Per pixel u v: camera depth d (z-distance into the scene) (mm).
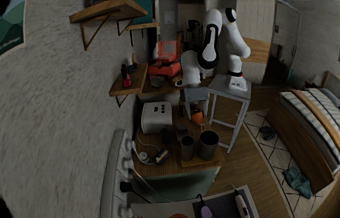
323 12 926
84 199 173
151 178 530
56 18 116
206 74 2960
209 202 388
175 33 3802
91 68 299
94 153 278
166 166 526
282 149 1328
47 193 82
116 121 476
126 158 411
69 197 131
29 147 78
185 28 5737
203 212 335
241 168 1218
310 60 1986
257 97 2362
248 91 1017
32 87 95
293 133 1229
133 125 727
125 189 299
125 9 237
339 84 1153
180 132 590
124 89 427
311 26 1550
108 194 251
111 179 290
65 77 187
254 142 1486
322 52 1508
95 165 268
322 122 859
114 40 466
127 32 658
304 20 1691
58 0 96
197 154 560
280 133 1486
